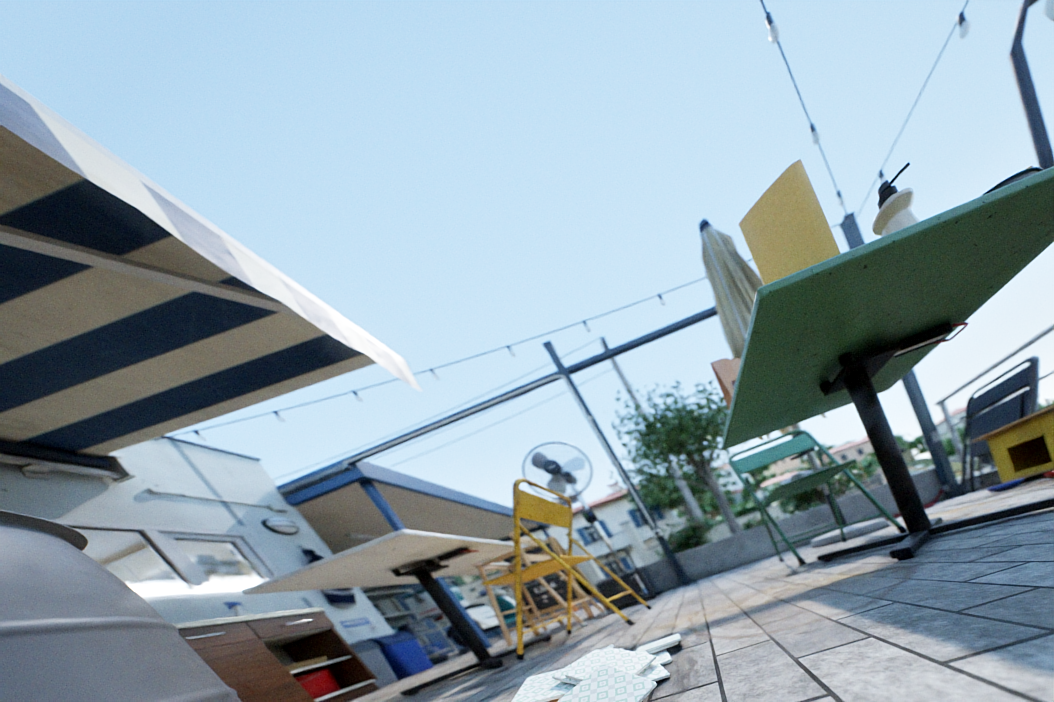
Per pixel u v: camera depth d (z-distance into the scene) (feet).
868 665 0.963
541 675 1.606
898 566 2.202
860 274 1.750
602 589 7.446
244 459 8.520
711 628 2.200
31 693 1.293
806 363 2.508
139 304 3.859
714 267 5.404
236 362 4.864
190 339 4.382
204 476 7.549
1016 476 5.507
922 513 2.881
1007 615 0.988
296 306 3.830
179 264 3.593
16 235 2.919
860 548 3.389
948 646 0.920
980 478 7.514
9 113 2.229
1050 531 1.803
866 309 2.076
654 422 12.852
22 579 1.421
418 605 12.270
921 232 1.610
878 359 2.582
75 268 3.415
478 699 2.414
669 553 8.466
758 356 2.201
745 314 5.309
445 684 4.096
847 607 1.633
